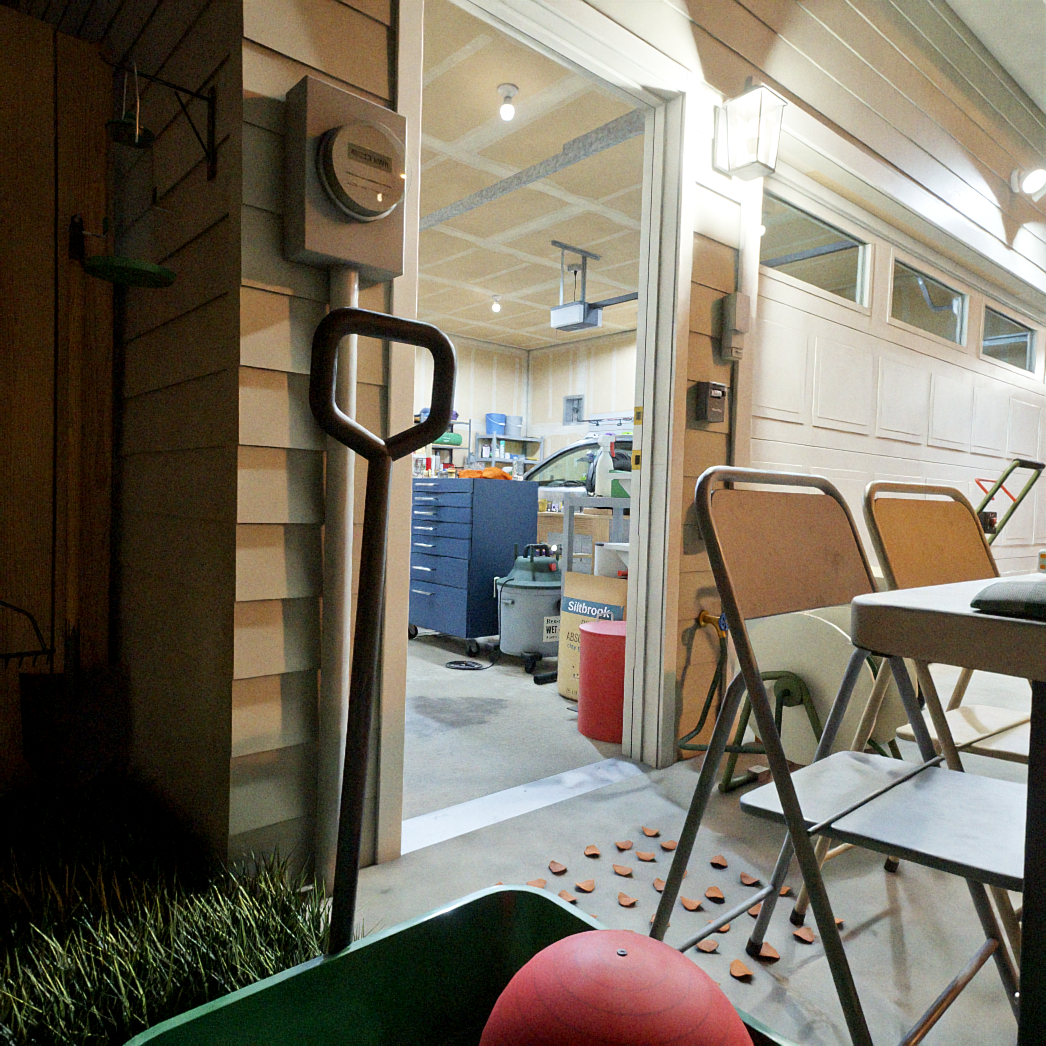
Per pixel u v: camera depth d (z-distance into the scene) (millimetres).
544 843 1811
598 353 10155
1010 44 3780
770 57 2586
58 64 1977
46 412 1984
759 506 1106
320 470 1573
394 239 1552
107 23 2194
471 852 1754
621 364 9845
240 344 1451
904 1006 1277
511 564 3959
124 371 2092
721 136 2396
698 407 2390
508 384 10998
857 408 3413
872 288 3463
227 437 1501
